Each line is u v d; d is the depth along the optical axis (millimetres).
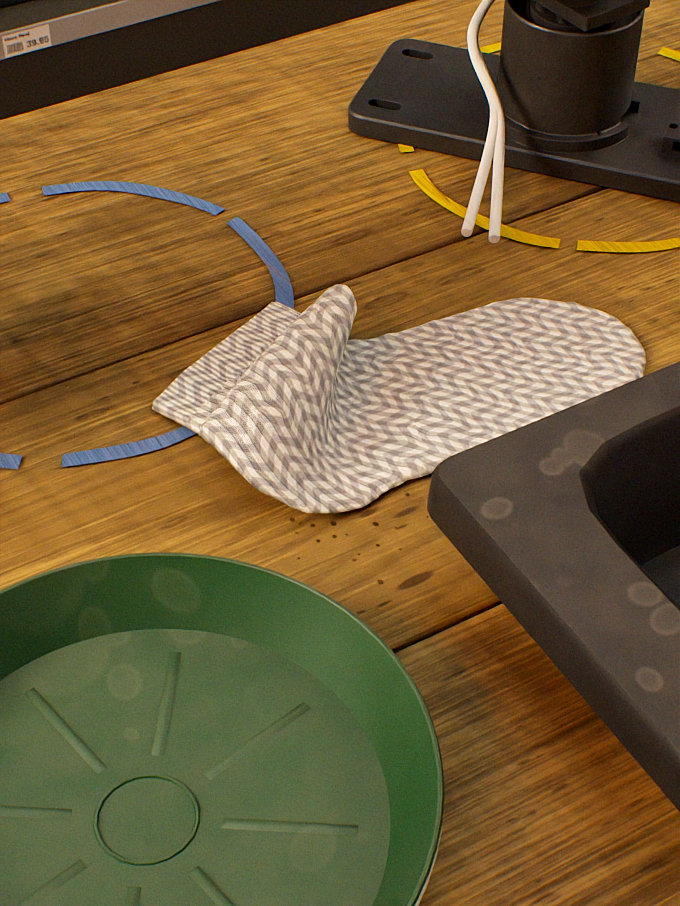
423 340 615
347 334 575
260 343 614
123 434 583
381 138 721
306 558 539
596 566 464
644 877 452
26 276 650
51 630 470
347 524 551
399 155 715
